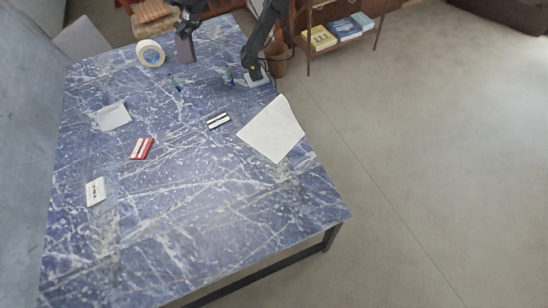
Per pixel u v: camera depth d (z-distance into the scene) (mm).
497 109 1782
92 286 702
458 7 2467
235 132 949
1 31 960
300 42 2115
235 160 881
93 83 1201
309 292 1289
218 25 1367
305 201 773
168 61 1236
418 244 1359
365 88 2021
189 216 785
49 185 893
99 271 722
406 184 1550
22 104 919
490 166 1558
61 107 1125
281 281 1330
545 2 1975
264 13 846
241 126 962
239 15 2820
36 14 2556
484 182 1507
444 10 2481
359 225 1445
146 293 678
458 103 1846
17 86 930
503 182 1495
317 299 1269
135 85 1161
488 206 1430
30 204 793
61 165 948
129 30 2885
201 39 1310
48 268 742
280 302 1278
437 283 1254
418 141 1706
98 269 725
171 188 846
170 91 1114
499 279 1237
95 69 1261
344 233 1429
